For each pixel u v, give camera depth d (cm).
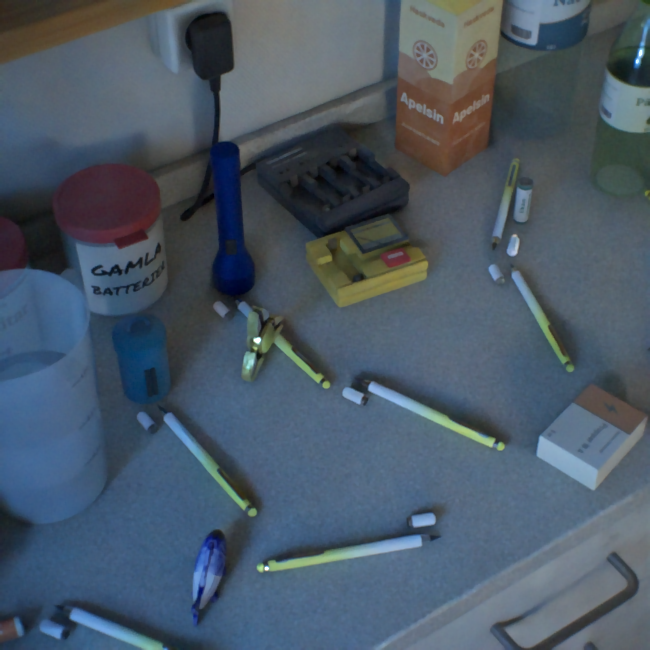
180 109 122.4
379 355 112.6
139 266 112.6
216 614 94.3
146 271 113.6
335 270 117.9
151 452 105.1
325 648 92.2
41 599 95.2
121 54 114.7
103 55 113.7
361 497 101.7
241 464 104.1
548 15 123.0
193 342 113.9
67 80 113.1
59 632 92.3
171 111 121.9
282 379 110.7
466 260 121.3
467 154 131.0
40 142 115.5
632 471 103.4
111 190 112.4
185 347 113.4
